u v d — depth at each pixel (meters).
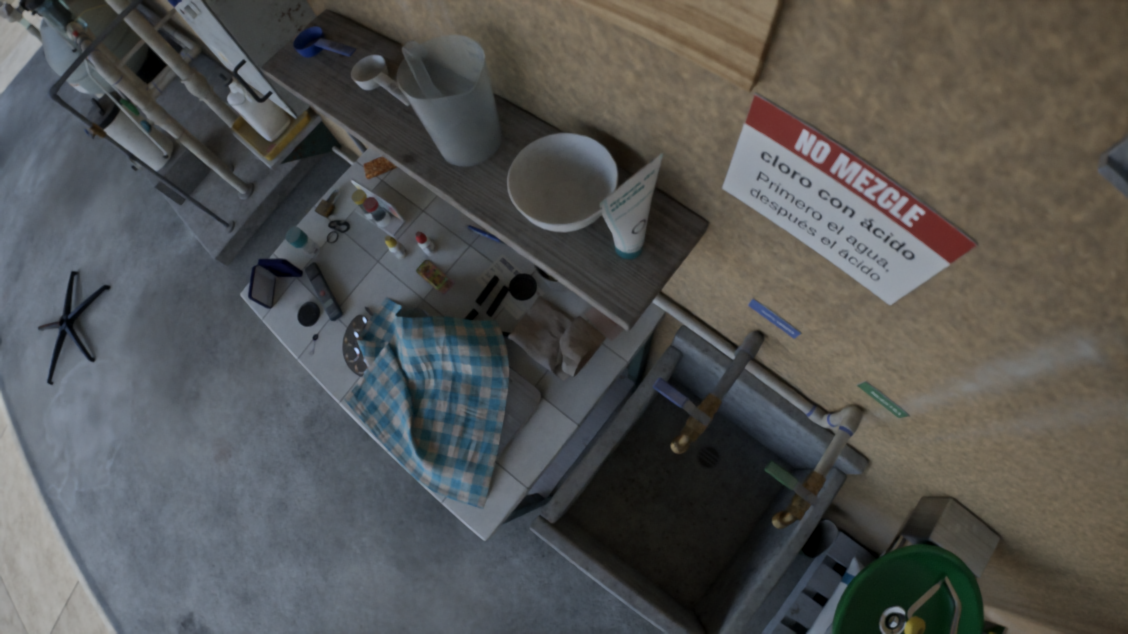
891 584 0.748
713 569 1.115
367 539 1.708
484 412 0.912
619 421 0.971
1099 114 0.188
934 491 0.761
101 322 2.054
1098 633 0.672
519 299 0.979
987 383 0.446
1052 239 0.272
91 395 1.943
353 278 1.026
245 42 0.744
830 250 0.474
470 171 0.636
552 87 0.570
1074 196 0.236
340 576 1.672
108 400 1.928
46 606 1.641
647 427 1.220
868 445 0.815
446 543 1.693
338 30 0.744
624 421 0.971
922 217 0.351
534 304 0.969
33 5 1.159
